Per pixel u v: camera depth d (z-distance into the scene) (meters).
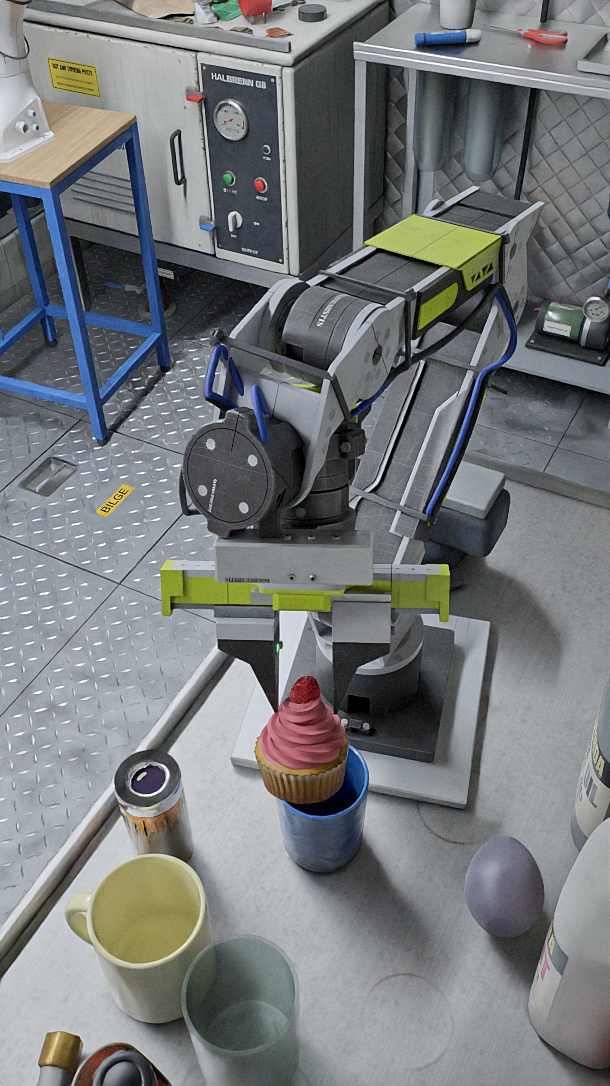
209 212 2.589
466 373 0.782
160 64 2.381
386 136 2.804
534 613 1.006
